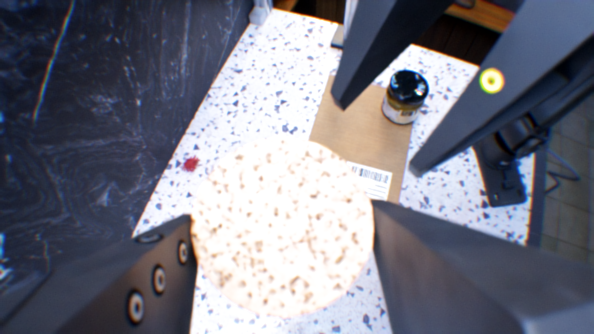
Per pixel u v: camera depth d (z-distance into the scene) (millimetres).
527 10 75
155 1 396
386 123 587
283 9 1078
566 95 362
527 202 526
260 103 615
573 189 1461
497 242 64
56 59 285
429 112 598
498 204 516
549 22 72
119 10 343
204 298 485
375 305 475
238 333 465
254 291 107
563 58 73
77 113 339
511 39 81
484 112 91
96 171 399
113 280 60
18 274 304
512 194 522
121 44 369
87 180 387
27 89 263
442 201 533
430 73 633
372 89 616
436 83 624
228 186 118
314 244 112
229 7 587
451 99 609
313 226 113
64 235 369
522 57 80
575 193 1452
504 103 87
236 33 653
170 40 460
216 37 584
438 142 103
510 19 1060
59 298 50
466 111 95
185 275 103
